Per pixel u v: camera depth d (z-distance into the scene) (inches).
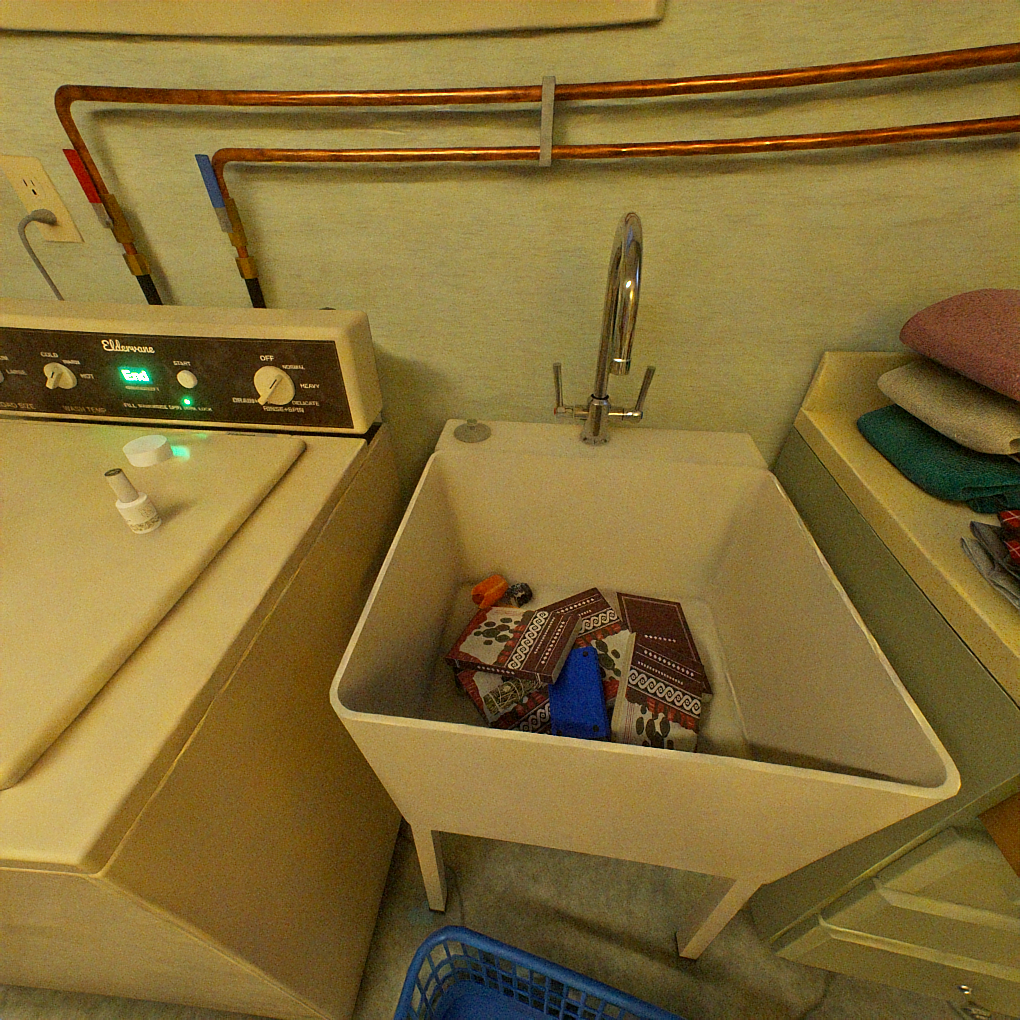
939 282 28.60
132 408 30.61
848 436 29.92
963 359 22.87
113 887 14.10
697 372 33.53
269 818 21.49
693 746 26.89
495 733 17.14
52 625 17.62
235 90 26.12
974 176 25.69
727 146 24.67
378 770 21.14
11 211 33.07
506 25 23.81
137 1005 36.64
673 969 37.08
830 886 27.52
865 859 24.86
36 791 14.10
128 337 27.51
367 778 33.96
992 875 21.07
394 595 24.84
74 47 27.29
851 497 27.07
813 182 26.40
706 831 20.60
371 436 34.00
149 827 14.86
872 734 19.34
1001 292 24.37
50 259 34.68
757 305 30.40
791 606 25.69
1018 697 17.70
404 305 33.27
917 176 25.86
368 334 28.82
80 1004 36.91
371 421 30.26
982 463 23.64
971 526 21.21
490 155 26.11
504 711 28.56
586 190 27.80
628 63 24.43
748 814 18.68
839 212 27.06
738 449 31.89
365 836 34.43
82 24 26.26
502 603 35.94
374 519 31.97
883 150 25.37
